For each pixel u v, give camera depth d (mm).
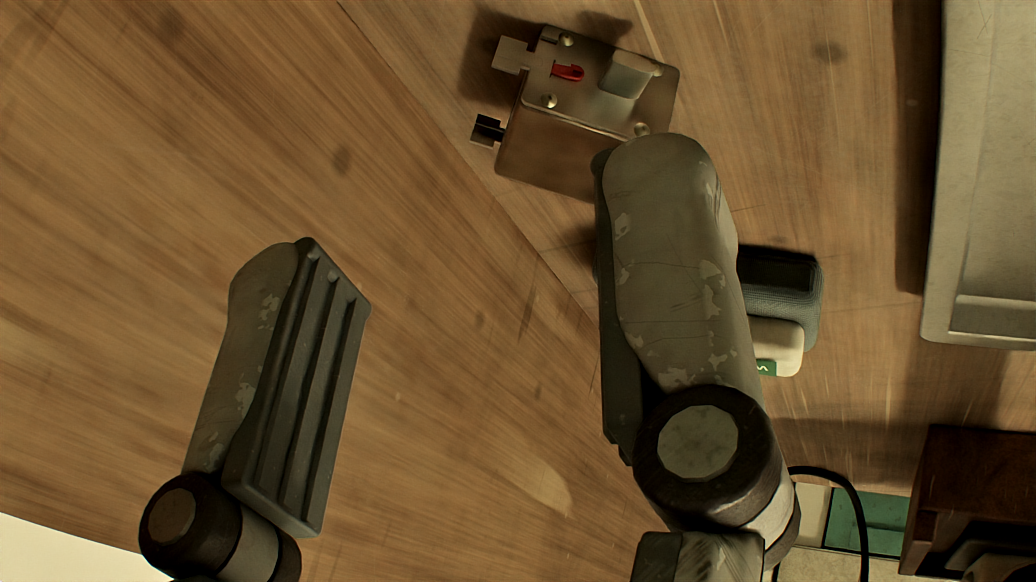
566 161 267
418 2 256
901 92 233
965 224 250
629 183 88
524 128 255
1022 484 473
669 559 64
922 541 486
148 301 209
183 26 208
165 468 218
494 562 407
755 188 309
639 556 65
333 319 109
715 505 64
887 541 1491
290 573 95
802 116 260
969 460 493
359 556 304
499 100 299
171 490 89
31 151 171
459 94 301
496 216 376
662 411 71
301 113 255
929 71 221
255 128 238
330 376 107
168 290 215
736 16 225
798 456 682
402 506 328
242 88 231
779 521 70
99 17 183
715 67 249
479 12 254
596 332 501
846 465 673
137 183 201
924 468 504
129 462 206
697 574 62
